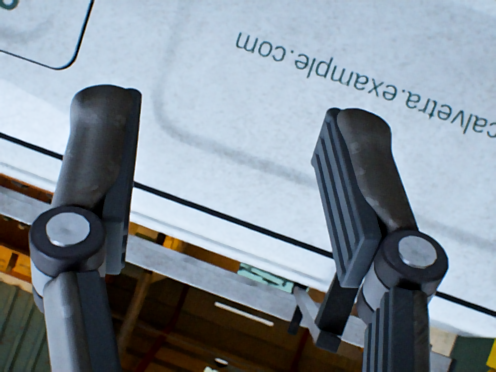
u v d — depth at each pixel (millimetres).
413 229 125
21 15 1342
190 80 1331
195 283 2262
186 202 1384
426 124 1294
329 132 144
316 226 1356
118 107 133
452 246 1323
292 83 1310
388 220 125
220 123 1339
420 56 1279
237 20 1304
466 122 1285
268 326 18954
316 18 1289
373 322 119
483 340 6645
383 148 140
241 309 19012
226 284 2258
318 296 18785
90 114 131
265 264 1580
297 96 1313
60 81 1354
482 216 1311
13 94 1374
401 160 1311
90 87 138
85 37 1331
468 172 1300
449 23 1267
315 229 1358
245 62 1313
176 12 1304
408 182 1317
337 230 134
